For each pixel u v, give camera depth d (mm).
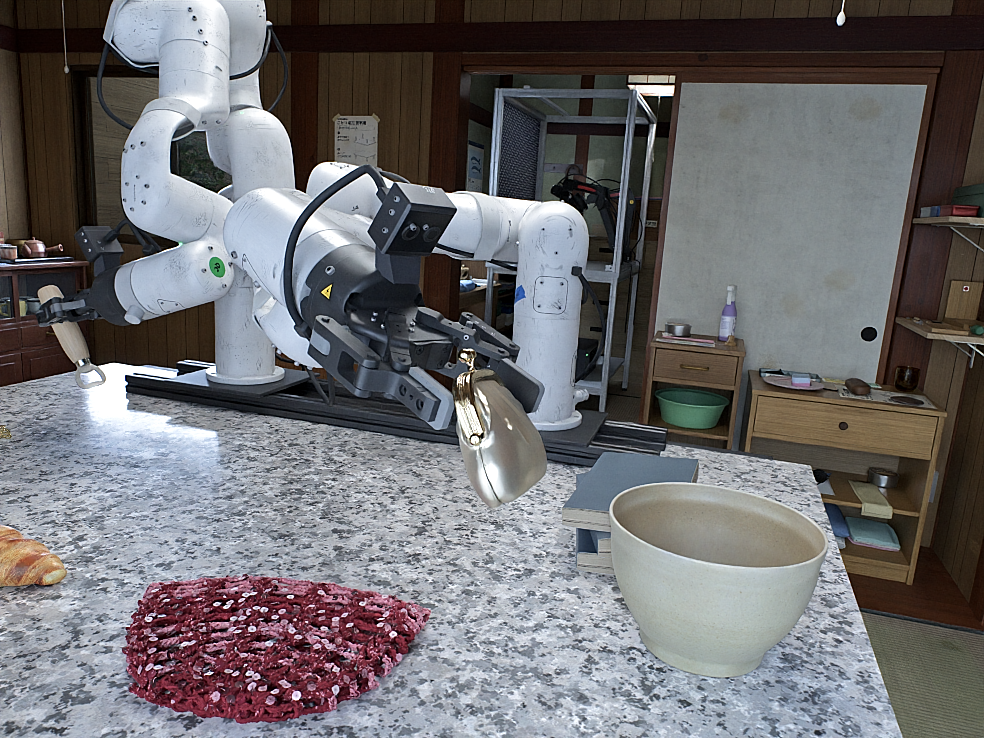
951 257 2645
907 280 2693
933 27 2518
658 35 2780
